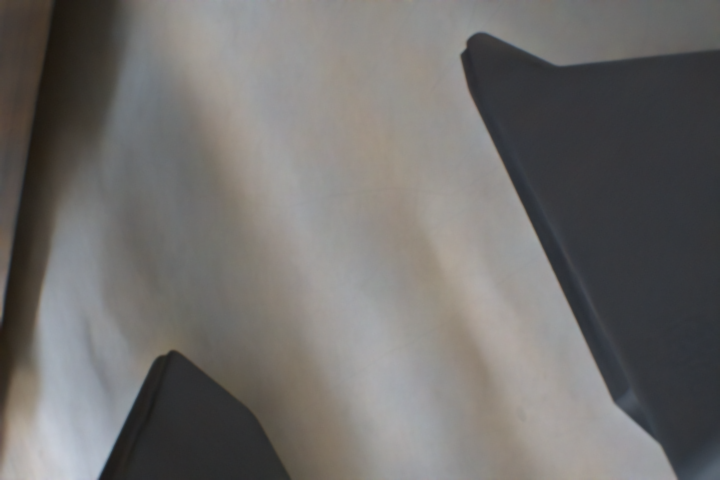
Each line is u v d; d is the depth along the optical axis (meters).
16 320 0.627
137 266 0.391
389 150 0.222
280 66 0.253
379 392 0.255
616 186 0.062
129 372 0.441
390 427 0.255
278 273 0.286
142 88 0.336
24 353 0.634
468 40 0.112
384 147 0.223
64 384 0.559
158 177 0.345
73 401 0.551
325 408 0.284
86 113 0.394
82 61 0.382
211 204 0.313
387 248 0.233
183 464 0.112
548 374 0.196
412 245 0.224
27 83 0.344
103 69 0.364
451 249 0.212
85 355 0.499
